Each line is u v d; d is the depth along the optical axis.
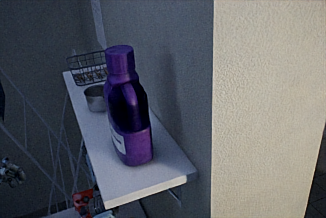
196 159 0.655
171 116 0.742
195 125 0.616
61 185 2.411
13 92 1.971
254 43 0.502
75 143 2.296
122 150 0.661
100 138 0.779
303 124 0.638
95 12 1.374
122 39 1.023
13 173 1.021
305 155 0.688
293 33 0.524
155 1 0.660
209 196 0.636
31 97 2.027
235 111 0.552
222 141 0.572
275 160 0.656
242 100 0.547
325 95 0.625
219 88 0.516
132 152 0.654
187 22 0.540
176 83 0.659
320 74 0.592
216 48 0.479
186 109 0.641
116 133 0.653
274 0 0.481
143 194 0.625
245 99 0.548
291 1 0.494
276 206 0.733
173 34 0.611
